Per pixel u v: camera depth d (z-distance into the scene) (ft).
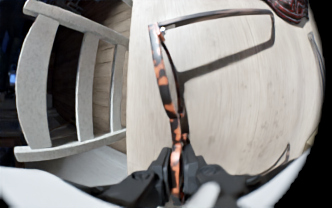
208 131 0.225
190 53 0.272
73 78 5.371
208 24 0.247
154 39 0.185
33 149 0.360
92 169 2.130
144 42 0.347
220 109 0.218
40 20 0.437
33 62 0.450
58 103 6.593
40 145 0.421
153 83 0.319
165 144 0.278
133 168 0.320
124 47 1.181
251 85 0.177
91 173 1.945
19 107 0.348
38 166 1.266
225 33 0.221
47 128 0.506
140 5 0.375
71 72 5.540
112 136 0.983
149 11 0.350
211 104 0.232
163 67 0.166
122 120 3.356
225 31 0.221
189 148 0.186
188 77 0.270
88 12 5.570
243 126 0.175
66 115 5.663
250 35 0.177
